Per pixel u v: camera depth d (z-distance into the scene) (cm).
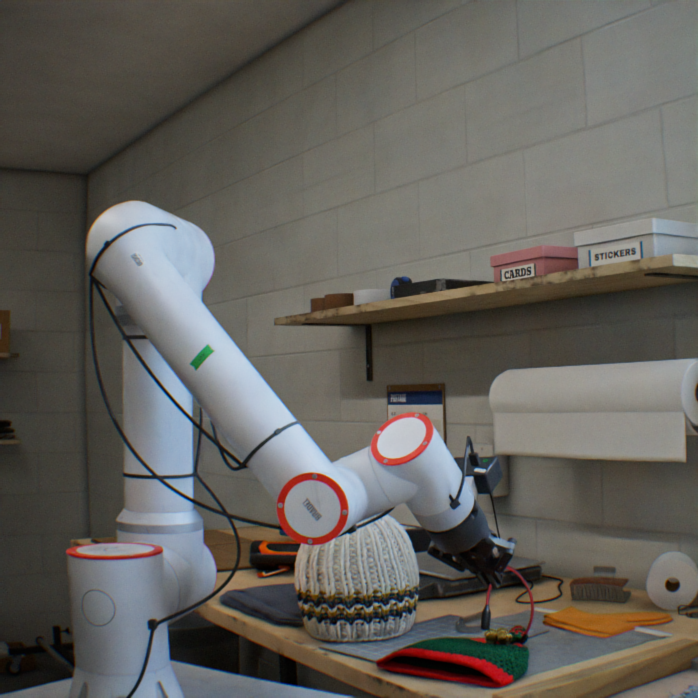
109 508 451.7
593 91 203.1
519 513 216.8
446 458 117.9
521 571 196.3
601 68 201.3
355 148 278.6
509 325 222.2
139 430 122.8
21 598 453.2
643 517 187.6
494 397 198.0
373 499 116.1
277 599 179.5
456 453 236.0
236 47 322.5
